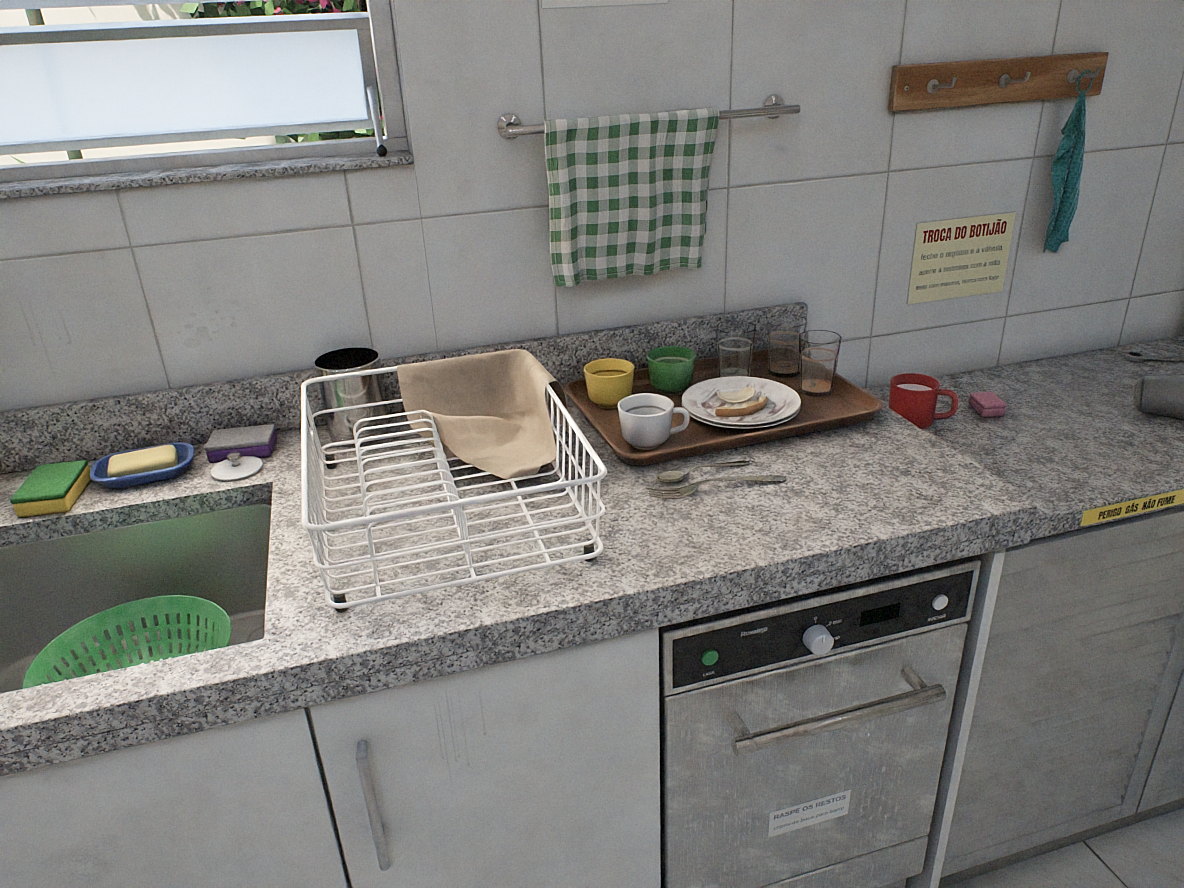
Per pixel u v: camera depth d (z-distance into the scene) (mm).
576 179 1301
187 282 1260
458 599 961
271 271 1287
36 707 833
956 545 1075
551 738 1036
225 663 880
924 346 1691
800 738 1111
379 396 1304
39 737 823
